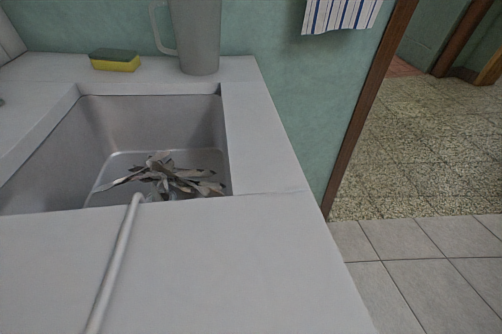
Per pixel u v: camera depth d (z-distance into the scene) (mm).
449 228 1410
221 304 238
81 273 262
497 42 2516
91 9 667
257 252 277
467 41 2619
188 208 322
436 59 3055
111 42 714
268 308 236
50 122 496
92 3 660
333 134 1004
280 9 704
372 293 1144
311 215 315
